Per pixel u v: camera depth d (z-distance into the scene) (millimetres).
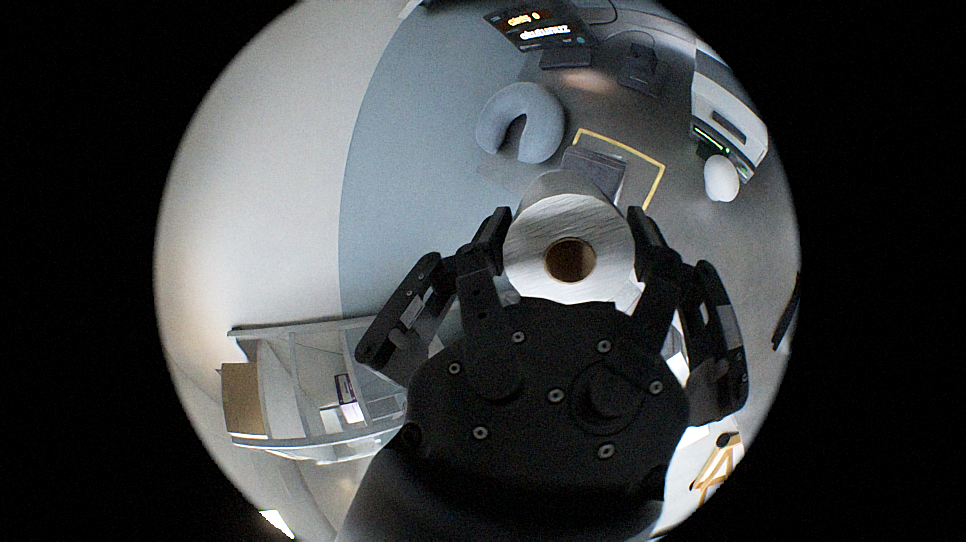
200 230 140
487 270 68
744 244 102
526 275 106
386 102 342
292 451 276
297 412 530
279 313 487
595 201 72
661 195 228
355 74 245
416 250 708
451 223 718
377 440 499
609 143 282
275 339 519
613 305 52
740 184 85
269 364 435
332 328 632
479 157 596
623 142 259
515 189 476
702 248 179
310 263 487
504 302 1396
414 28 209
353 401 622
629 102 218
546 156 360
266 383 351
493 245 94
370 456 1739
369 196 488
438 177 571
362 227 533
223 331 303
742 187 83
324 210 430
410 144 456
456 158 558
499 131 435
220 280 256
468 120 487
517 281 110
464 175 614
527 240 94
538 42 251
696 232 185
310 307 569
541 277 103
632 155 253
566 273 106
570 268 109
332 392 973
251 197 257
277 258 400
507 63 386
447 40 272
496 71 398
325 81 214
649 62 111
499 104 381
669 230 227
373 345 64
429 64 313
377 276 677
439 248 763
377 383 1199
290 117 219
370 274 654
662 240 65
